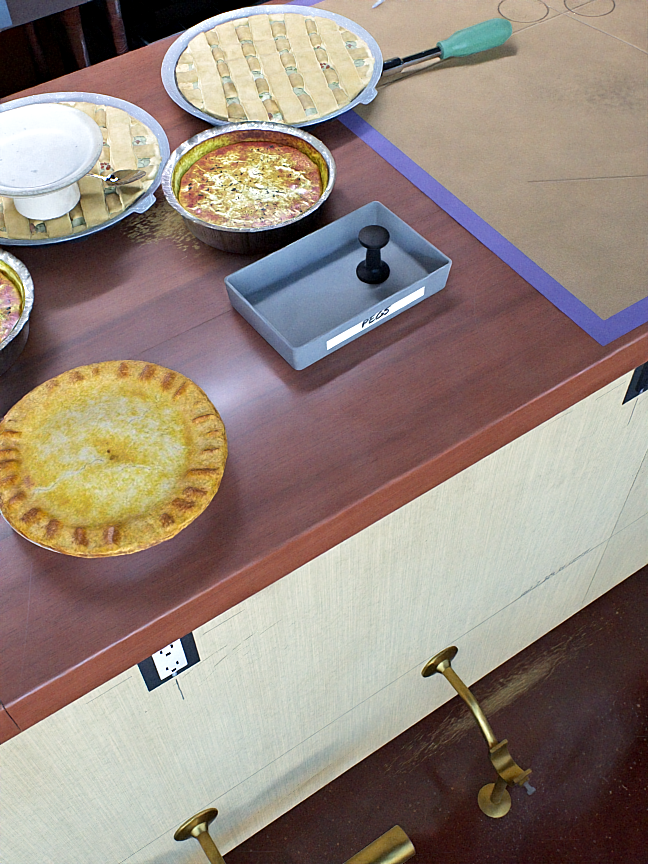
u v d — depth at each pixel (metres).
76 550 0.724
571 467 1.346
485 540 1.347
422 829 1.678
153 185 1.054
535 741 1.767
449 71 1.174
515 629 1.745
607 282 0.945
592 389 0.917
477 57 1.191
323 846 1.665
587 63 1.178
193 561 0.765
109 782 1.169
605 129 1.096
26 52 2.917
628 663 1.855
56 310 0.940
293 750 1.488
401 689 1.594
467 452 0.852
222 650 1.100
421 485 0.844
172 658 1.027
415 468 0.817
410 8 1.265
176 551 0.771
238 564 0.763
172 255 0.985
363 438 0.836
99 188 1.008
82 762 1.088
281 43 1.161
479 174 1.052
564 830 1.672
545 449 1.246
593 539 1.643
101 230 1.011
